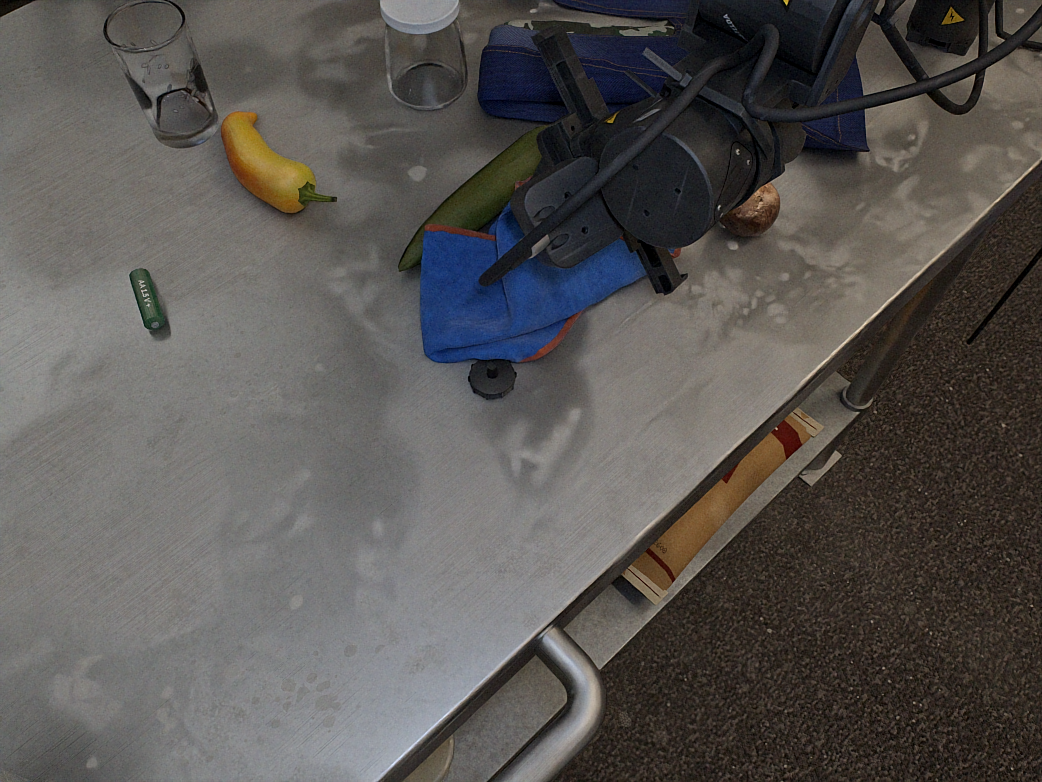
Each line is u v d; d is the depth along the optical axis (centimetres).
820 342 63.7
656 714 137.1
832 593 146.7
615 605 122.7
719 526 124.0
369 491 57.8
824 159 72.7
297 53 79.0
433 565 55.3
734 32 41.1
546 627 53.6
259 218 69.4
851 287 66.2
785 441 128.0
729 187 40.2
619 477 58.3
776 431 128.2
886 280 66.5
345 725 50.5
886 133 74.2
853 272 66.9
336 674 52.0
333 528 56.5
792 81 41.1
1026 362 169.5
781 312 65.0
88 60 78.5
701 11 41.1
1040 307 175.9
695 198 39.9
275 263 67.2
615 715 137.0
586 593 55.2
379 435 59.9
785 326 64.4
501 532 56.4
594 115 51.6
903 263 67.3
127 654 52.5
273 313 64.9
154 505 57.3
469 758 112.8
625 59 76.3
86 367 62.5
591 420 60.5
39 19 81.3
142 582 54.7
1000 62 78.7
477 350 61.5
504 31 75.5
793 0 37.6
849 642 142.7
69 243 68.1
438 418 60.5
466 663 52.3
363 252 67.7
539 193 44.9
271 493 57.7
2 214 69.5
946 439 161.1
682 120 39.5
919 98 76.3
